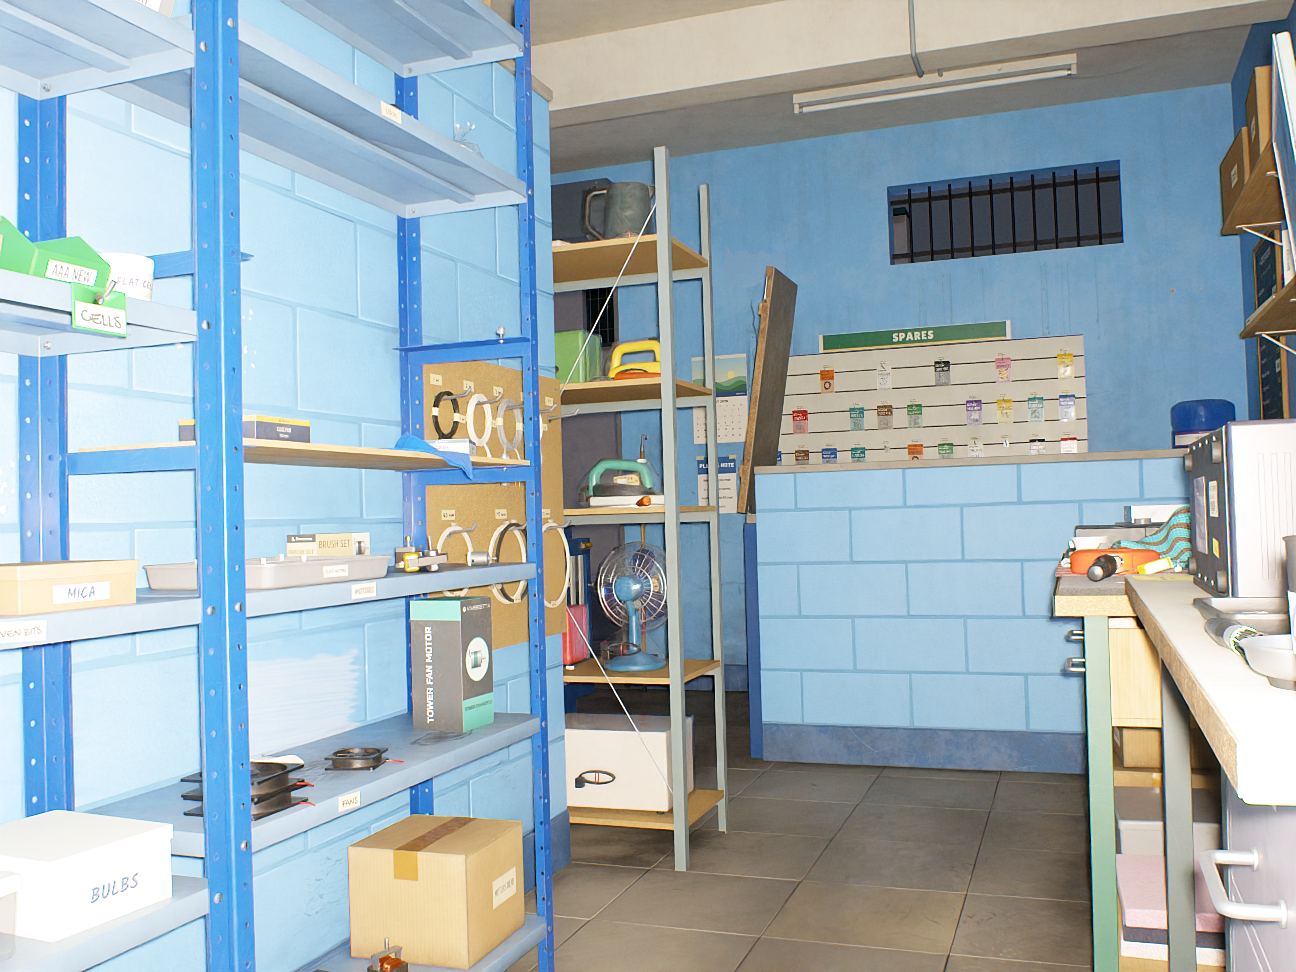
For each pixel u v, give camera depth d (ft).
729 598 19.988
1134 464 12.853
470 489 8.737
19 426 4.957
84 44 4.658
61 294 4.004
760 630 14.301
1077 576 6.507
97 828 4.430
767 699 14.251
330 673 7.099
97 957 4.031
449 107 8.737
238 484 4.823
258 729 6.452
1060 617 13.097
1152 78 17.174
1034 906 8.718
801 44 14.183
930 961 7.724
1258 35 14.784
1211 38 15.699
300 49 7.033
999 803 11.810
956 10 13.542
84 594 4.171
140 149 5.769
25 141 5.028
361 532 6.841
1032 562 13.208
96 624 4.098
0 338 4.873
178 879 4.684
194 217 4.781
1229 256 17.363
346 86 5.668
